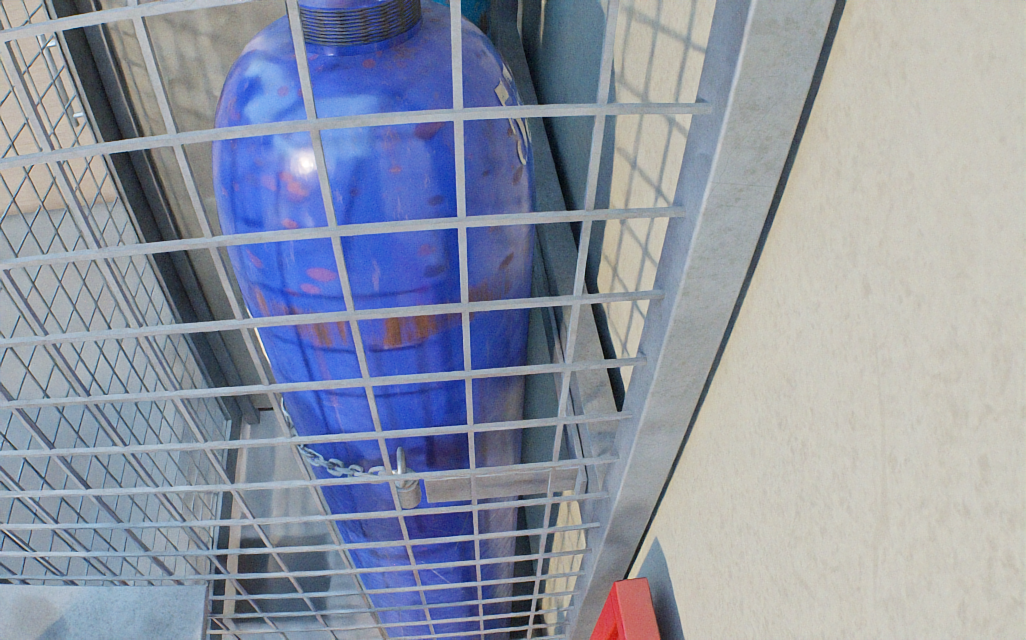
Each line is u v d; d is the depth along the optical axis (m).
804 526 0.280
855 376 0.237
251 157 0.390
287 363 0.515
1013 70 0.146
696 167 0.268
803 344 0.275
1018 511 0.156
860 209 0.225
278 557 0.504
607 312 0.624
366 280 0.424
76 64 0.875
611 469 0.464
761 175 0.258
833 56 0.228
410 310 0.311
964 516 0.178
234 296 0.293
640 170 0.485
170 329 0.300
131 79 0.976
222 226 0.453
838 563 0.251
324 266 0.416
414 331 0.466
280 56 0.388
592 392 0.570
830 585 0.257
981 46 0.155
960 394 0.180
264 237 0.267
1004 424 0.162
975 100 0.161
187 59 0.970
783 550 0.300
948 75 0.171
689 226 0.283
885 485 0.220
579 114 0.243
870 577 0.229
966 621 0.175
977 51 0.157
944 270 0.184
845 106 0.226
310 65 0.380
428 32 0.406
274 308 0.462
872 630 0.226
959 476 0.181
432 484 0.553
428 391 0.520
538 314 1.094
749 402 0.333
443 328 0.475
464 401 0.553
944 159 0.178
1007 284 0.158
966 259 0.174
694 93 0.368
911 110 0.190
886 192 0.209
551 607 1.206
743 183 0.260
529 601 1.439
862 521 0.234
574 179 0.725
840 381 0.247
